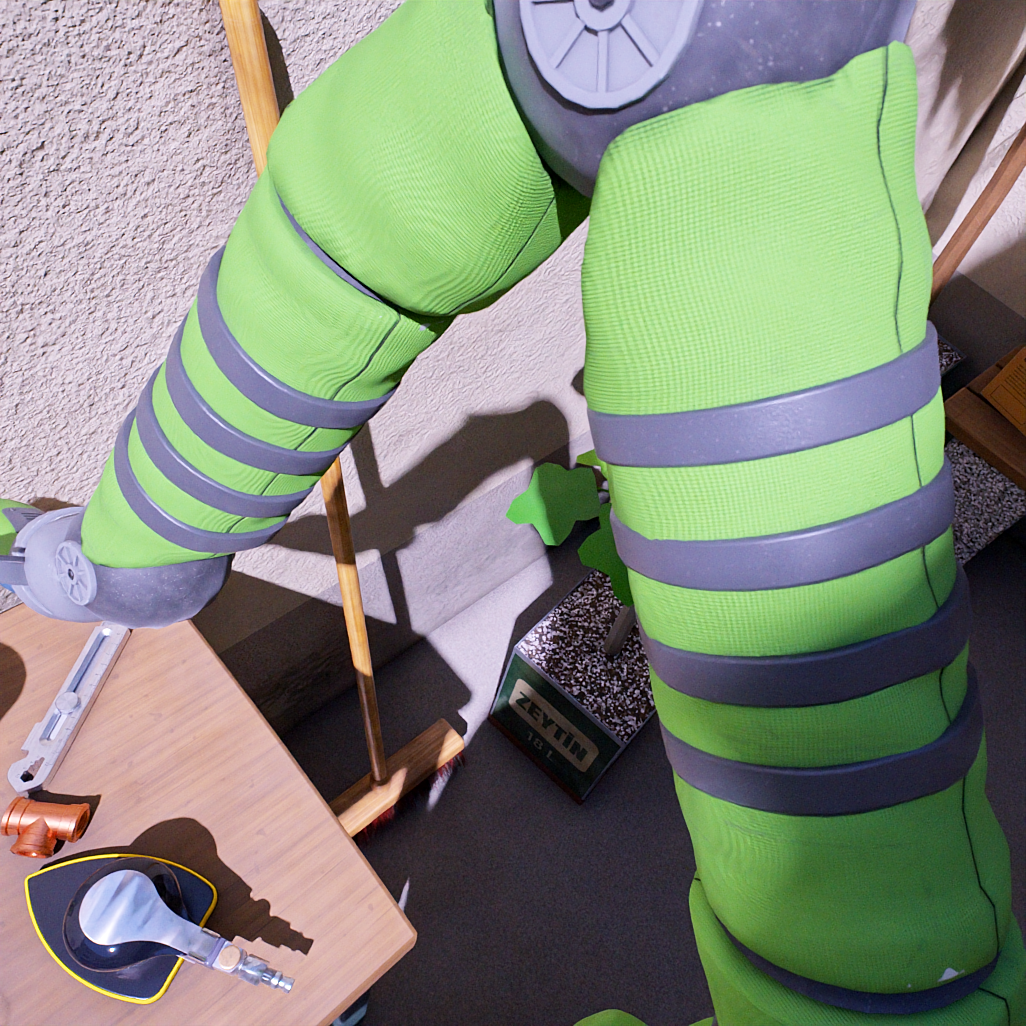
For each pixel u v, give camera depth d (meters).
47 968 0.702
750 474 0.228
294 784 0.796
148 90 0.597
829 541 0.229
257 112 0.621
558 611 1.486
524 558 1.851
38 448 0.751
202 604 0.471
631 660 1.461
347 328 0.303
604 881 1.596
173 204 0.666
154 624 0.466
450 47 0.235
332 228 0.276
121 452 0.397
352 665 1.618
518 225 0.261
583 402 1.450
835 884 0.266
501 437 1.332
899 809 0.257
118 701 0.810
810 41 0.200
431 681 1.734
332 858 0.770
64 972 0.702
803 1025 0.281
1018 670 1.989
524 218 0.259
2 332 0.653
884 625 0.241
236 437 0.347
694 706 0.268
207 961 0.668
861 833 0.257
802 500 0.228
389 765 1.529
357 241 0.274
